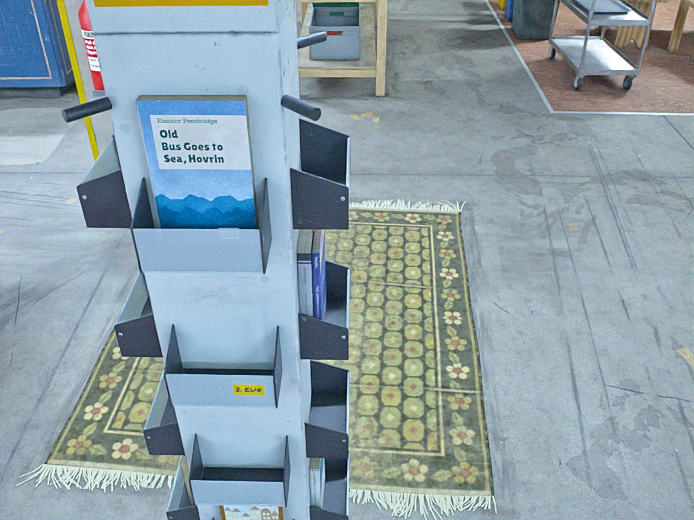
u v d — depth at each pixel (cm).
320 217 89.9
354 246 317.4
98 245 319.4
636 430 227.1
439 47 556.0
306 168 103.0
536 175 374.8
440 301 283.9
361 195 357.0
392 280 295.9
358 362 254.3
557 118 438.6
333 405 129.4
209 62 75.0
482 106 454.5
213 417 110.0
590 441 223.5
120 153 81.9
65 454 219.1
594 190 361.2
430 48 553.9
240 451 115.1
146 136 78.5
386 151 399.2
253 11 71.6
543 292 289.2
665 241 321.0
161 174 81.4
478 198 354.2
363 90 478.1
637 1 519.4
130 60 75.0
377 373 249.5
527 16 562.5
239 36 73.3
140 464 216.0
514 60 530.3
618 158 392.0
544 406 236.4
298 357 102.0
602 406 236.1
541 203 350.0
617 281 295.3
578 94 472.4
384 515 201.3
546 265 305.2
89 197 88.7
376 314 277.1
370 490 208.1
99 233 327.9
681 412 233.4
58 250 316.1
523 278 297.3
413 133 419.5
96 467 214.9
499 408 235.8
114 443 223.0
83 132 423.2
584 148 402.6
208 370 103.0
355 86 484.5
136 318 101.3
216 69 75.5
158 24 72.6
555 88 481.5
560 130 423.4
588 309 279.7
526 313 277.8
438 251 314.0
